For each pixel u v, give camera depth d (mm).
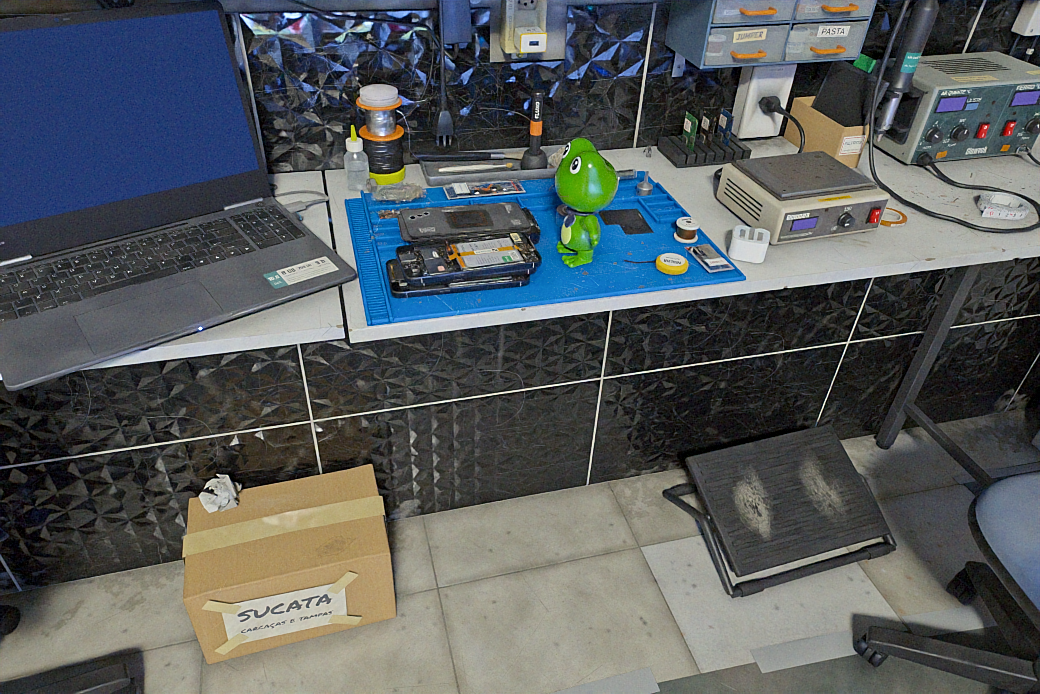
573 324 1458
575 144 879
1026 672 1292
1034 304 1794
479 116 1156
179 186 949
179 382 1304
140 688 1354
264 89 1052
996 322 1799
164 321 785
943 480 1834
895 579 1598
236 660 1400
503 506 1714
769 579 1560
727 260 957
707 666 1423
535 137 1124
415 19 1049
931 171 1215
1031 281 1739
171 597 1500
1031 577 1083
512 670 1401
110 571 1533
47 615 1463
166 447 1382
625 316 1480
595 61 1153
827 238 1023
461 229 953
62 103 849
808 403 1802
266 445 1441
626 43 1149
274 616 1357
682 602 1531
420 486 1621
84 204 893
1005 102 1191
